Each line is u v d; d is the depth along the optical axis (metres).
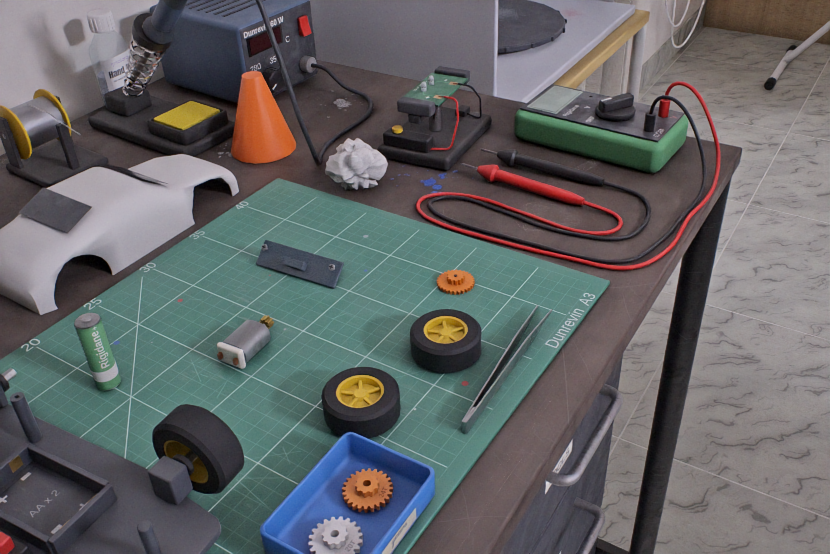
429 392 0.488
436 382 0.495
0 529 0.375
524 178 0.674
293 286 0.579
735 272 1.818
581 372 0.501
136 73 0.774
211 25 0.792
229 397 0.491
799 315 1.691
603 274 0.581
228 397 0.491
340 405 0.457
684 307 0.811
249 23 0.785
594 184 0.679
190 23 0.808
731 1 2.962
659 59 2.692
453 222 0.641
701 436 1.436
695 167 0.700
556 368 0.505
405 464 0.427
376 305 0.558
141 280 0.592
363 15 0.932
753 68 2.726
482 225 0.639
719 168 0.687
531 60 0.980
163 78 0.905
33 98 0.747
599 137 0.699
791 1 2.859
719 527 1.284
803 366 1.569
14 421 0.431
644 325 1.684
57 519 0.378
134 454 0.457
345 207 0.663
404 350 0.519
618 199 0.663
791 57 2.686
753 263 1.843
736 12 2.973
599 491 0.981
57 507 0.384
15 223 0.597
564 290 0.563
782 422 1.455
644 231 0.624
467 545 0.405
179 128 0.741
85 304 0.571
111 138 0.788
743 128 2.378
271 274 0.592
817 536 1.264
